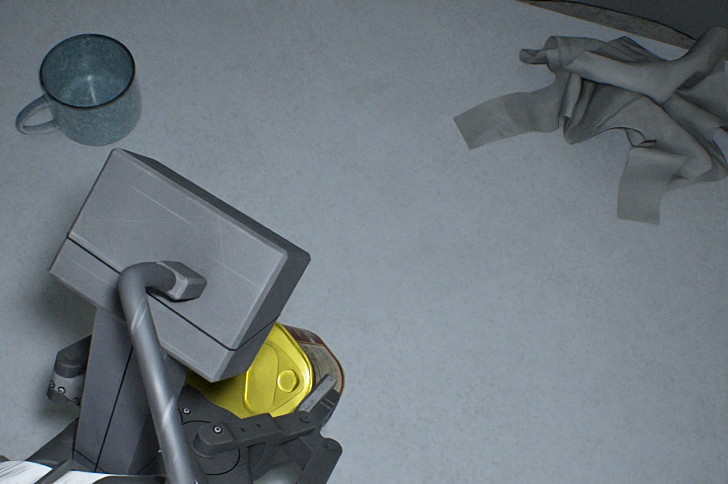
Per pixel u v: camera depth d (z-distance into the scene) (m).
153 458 0.350
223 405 0.491
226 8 0.993
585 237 0.881
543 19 1.000
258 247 0.275
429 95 0.950
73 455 0.340
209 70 0.955
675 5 0.976
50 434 0.780
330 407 0.467
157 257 0.283
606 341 0.834
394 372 0.814
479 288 0.854
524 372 0.818
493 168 0.913
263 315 0.286
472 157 0.918
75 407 0.791
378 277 0.855
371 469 0.775
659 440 0.794
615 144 0.930
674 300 0.854
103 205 0.287
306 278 0.852
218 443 0.403
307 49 0.971
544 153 0.922
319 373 0.498
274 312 0.297
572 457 0.785
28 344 0.815
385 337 0.829
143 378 0.235
